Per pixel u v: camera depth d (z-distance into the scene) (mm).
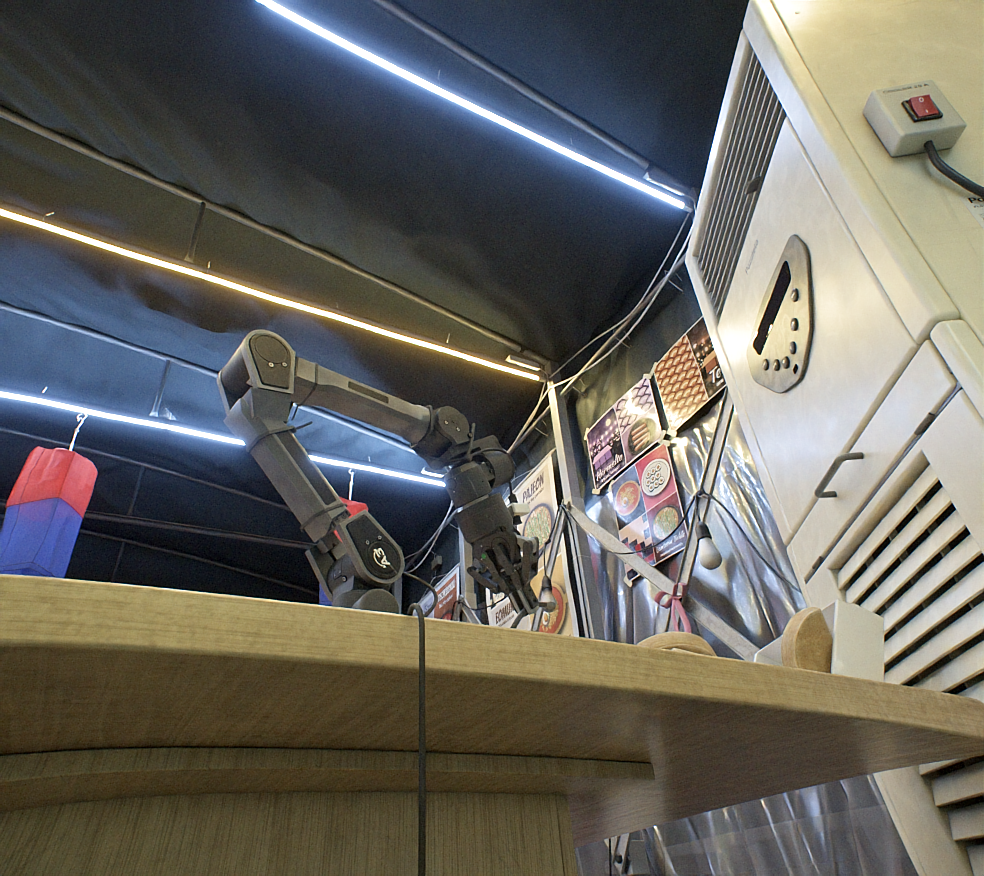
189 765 601
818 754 820
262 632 470
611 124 2405
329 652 484
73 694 481
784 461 1331
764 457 1424
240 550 4645
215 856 655
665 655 624
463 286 2872
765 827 2257
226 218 2796
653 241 2650
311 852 688
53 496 2722
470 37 2250
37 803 615
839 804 3141
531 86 2344
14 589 422
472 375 3271
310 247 2865
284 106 2305
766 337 1347
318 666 483
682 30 2131
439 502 4062
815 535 1233
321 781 682
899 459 977
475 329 3098
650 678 602
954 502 871
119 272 2895
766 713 666
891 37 1248
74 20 2227
